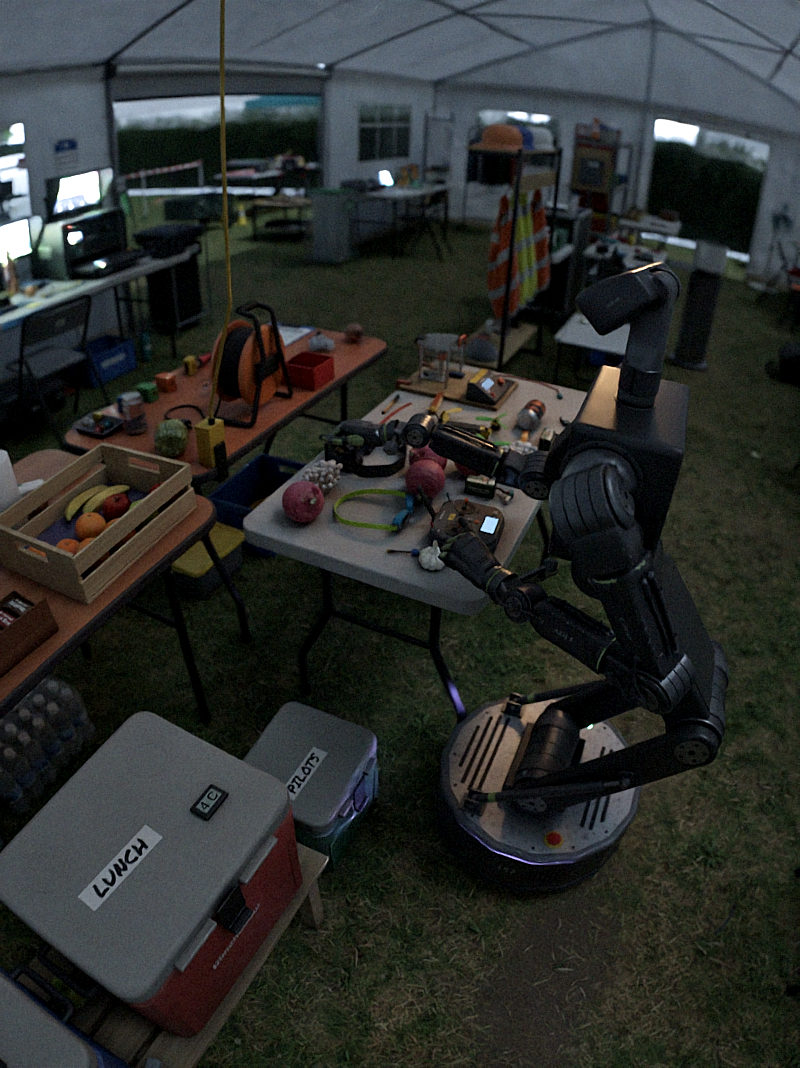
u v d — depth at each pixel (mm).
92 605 1272
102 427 1856
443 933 1436
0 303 3034
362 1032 1219
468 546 1242
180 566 2290
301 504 1479
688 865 1575
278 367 1972
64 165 3611
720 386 4399
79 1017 944
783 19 3329
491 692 2092
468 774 1553
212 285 5973
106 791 1001
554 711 1581
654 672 923
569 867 1391
